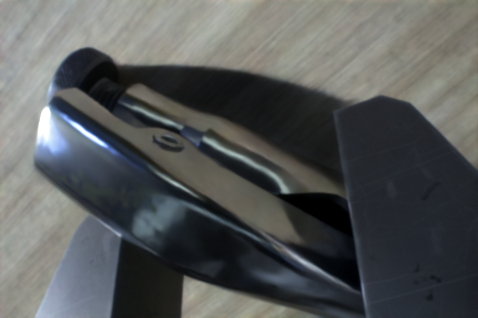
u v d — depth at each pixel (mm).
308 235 113
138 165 108
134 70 158
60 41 163
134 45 156
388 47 135
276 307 166
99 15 156
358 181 99
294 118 148
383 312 83
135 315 116
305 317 164
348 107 111
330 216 137
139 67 157
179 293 136
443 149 95
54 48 164
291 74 145
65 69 141
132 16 153
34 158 121
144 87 145
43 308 119
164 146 114
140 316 118
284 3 140
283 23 141
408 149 98
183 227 107
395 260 87
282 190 130
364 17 135
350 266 112
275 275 106
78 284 118
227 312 171
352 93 141
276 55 144
